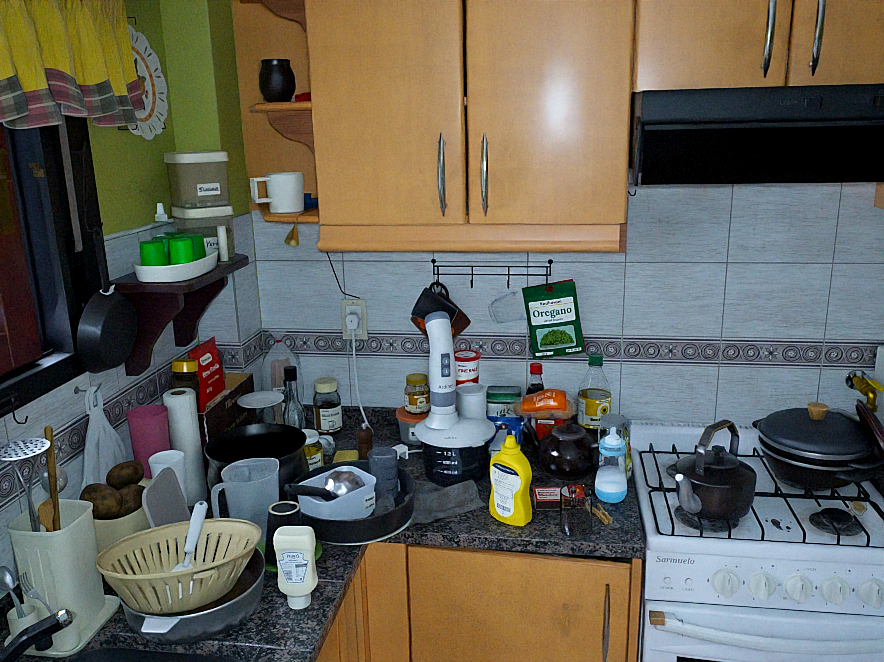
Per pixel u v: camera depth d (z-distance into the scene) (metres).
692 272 1.943
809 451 1.673
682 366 2.011
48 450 1.317
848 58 1.498
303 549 1.327
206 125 1.896
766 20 1.503
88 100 1.352
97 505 1.416
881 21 1.473
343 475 1.592
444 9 1.575
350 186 1.714
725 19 1.513
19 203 1.436
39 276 1.479
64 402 1.495
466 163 1.939
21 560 1.267
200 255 1.693
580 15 1.552
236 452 1.837
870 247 1.862
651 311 1.985
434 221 1.697
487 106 1.627
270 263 2.111
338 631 1.472
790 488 1.785
